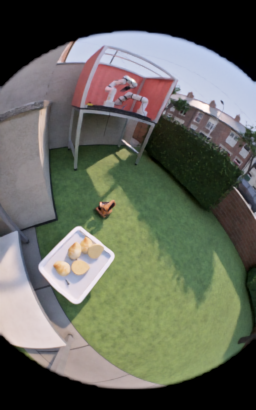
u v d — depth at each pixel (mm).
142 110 1157
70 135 1554
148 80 1085
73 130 1628
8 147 264
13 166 365
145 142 1711
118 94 1306
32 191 586
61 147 1798
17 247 469
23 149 350
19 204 564
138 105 1555
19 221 655
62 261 573
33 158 437
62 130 1490
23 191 529
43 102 224
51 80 497
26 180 497
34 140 364
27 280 391
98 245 680
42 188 631
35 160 456
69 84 773
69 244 677
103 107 917
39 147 421
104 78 899
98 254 680
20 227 702
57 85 664
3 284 253
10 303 202
